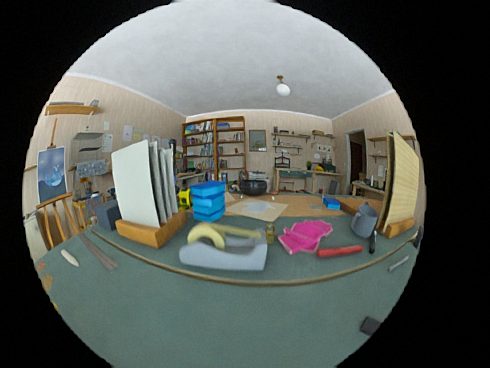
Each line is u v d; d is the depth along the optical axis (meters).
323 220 0.356
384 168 0.948
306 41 0.388
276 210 0.462
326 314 0.078
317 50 0.459
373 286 0.064
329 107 1.952
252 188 0.641
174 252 0.251
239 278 0.184
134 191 0.264
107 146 1.319
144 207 0.270
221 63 1.228
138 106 1.720
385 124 0.578
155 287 0.152
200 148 3.779
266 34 0.501
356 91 0.797
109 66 0.498
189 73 1.425
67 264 0.100
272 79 1.570
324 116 2.582
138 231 0.262
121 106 1.335
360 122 1.352
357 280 0.101
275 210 0.462
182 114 3.337
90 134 0.813
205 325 0.101
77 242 0.193
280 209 0.472
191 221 0.411
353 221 0.230
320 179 3.214
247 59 1.101
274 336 0.076
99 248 0.209
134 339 0.053
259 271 0.196
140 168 0.242
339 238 0.239
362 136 2.324
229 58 1.101
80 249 0.173
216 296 0.149
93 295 0.083
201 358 0.053
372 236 0.171
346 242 0.214
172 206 0.367
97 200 0.857
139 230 0.260
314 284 0.139
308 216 0.403
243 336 0.084
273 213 0.436
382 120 0.618
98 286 0.107
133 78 1.085
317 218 0.378
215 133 3.303
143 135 2.079
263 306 0.126
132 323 0.076
